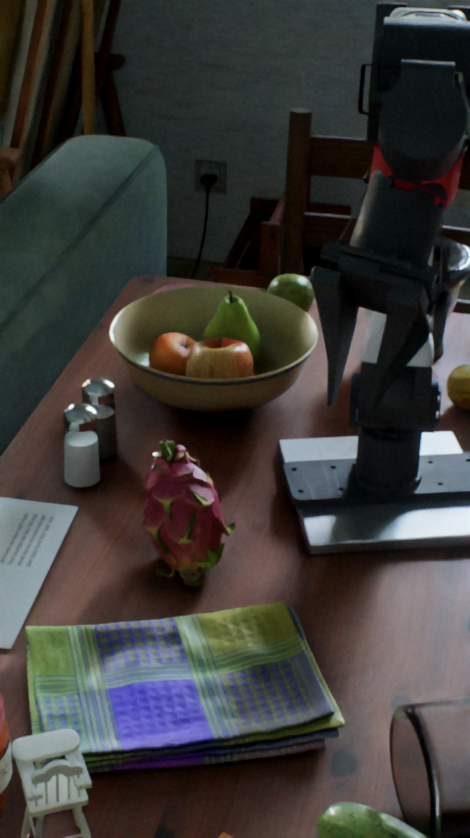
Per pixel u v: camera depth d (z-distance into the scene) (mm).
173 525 1293
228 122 3362
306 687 1158
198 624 1237
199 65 3313
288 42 3233
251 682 1174
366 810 1014
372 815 1008
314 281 977
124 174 2103
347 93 3255
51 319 1800
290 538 1373
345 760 1117
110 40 3198
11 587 1297
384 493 1398
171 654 1205
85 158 2134
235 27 3248
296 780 1097
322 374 1656
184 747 1105
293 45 3234
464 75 1008
